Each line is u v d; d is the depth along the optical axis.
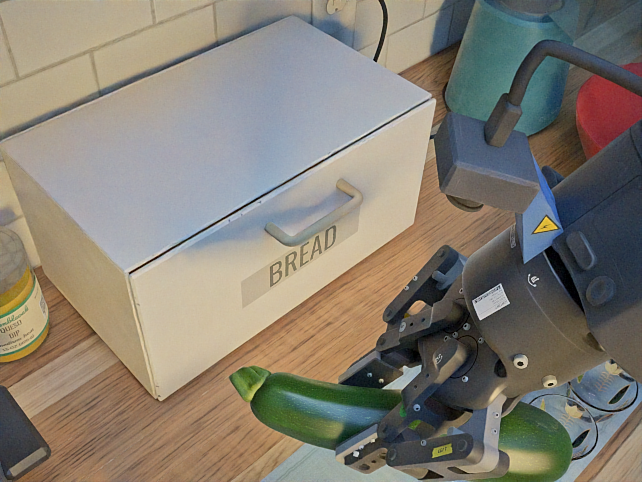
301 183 0.641
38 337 0.711
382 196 0.764
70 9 0.654
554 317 0.297
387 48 1.044
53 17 0.647
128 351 0.670
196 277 0.608
